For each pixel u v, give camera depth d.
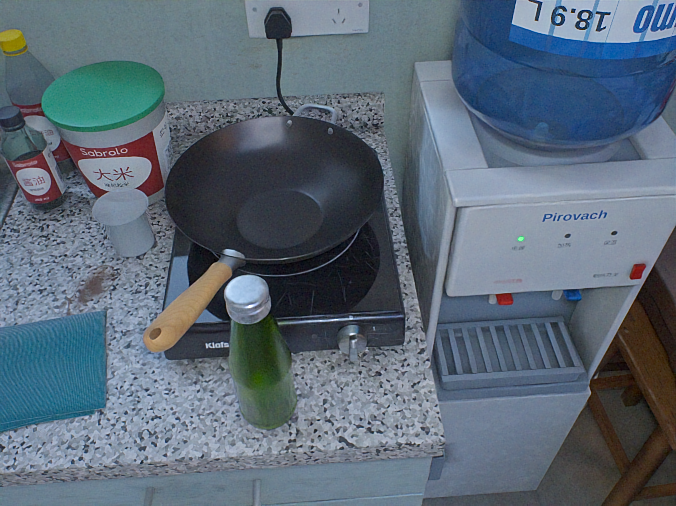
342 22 0.867
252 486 0.744
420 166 0.912
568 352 1.079
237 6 0.873
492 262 0.797
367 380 0.694
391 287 0.709
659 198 0.732
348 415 0.665
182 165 0.771
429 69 0.900
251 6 0.840
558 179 0.728
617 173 0.734
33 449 0.643
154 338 0.547
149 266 0.817
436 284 0.853
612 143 0.773
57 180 0.872
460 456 1.230
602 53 0.605
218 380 0.697
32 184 0.849
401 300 0.703
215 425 0.659
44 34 0.884
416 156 0.941
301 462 0.657
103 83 0.829
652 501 1.403
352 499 0.799
